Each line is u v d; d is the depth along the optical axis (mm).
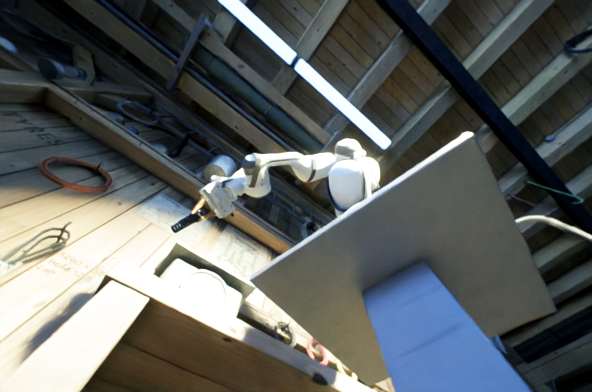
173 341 429
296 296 323
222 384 484
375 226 274
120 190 1337
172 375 473
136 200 1358
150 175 1618
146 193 1456
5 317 681
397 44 2452
